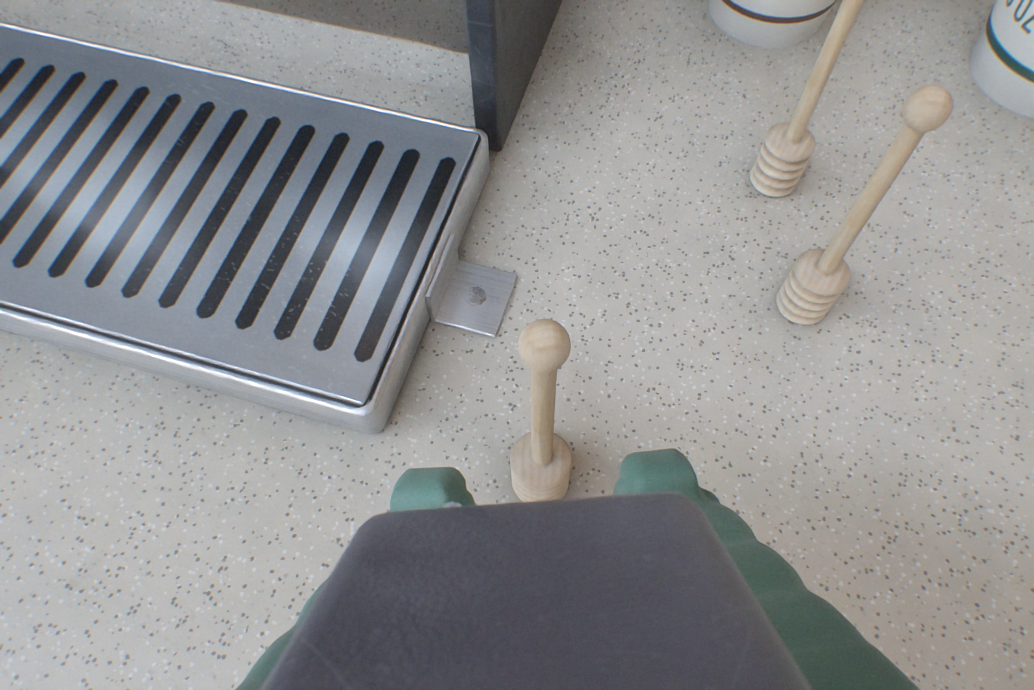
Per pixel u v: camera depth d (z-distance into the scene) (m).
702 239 0.309
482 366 0.283
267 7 0.372
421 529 0.062
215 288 0.272
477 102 0.305
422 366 0.283
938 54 0.356
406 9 0.371
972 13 0.368
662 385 0.280
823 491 0.261
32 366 0.284
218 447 0.269
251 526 0.257
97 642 0.240
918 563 0.250
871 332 0.289
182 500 0.261
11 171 0.297
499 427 0.272
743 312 0.293
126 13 0.371
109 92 0.315
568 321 0.292
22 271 0.275
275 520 0.257
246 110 0.310
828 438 0.270
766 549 0.132
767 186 0.316
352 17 0.369
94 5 0.374
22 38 0.330
